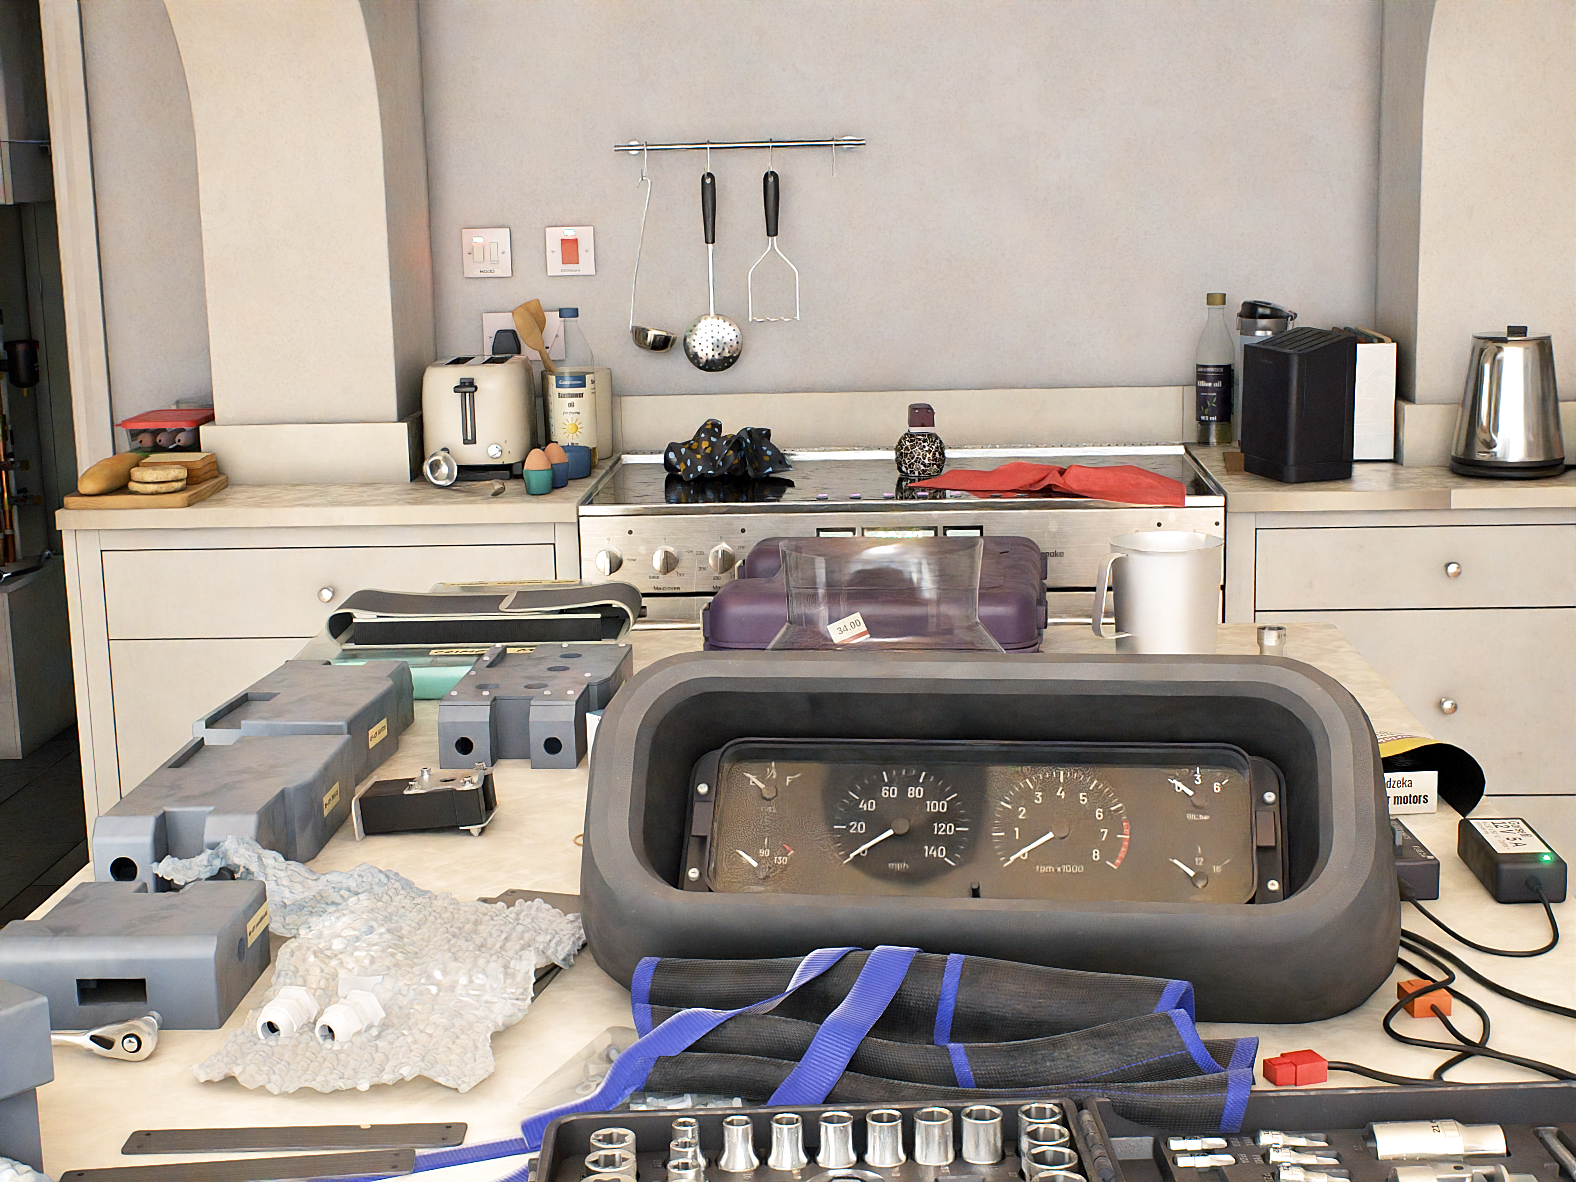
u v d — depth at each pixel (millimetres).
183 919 1488
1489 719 3616
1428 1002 1426
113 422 4258
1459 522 3560
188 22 3681
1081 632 2566
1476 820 1726
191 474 3753
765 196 4048
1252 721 1432
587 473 3871
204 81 3758
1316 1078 1332
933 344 4150
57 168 4163
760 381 4180
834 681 1439
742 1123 1194
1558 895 1628
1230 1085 1199
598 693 2127
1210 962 1365
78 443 4258
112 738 3745
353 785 1932
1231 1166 1173
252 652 3704
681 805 1478
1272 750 1451
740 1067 1266
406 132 3969
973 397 4144
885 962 1335
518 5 4077
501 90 4107
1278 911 1340
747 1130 1184
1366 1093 1210
